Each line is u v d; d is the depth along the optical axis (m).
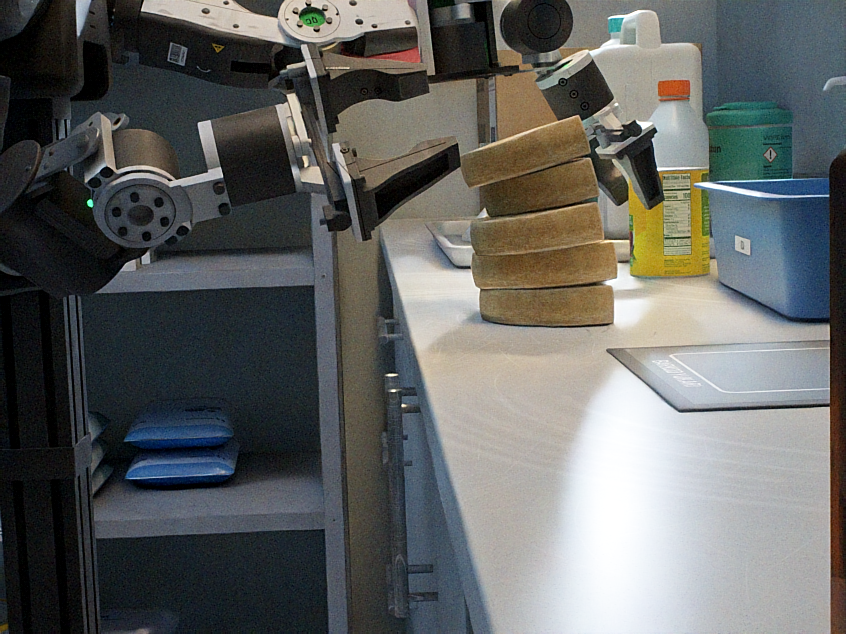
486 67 1.368
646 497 0.581
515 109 2.202
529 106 2.202
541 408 0.776
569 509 0.567
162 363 2.666
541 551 0.511
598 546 0.515
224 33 1.294
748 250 1.188
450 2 1.401
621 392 0.815
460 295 1.338
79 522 1.206
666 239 1.420
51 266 0.990
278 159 0.930
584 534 0.531
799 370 0.852
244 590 2.719
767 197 1.056
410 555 2.127
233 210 2.638
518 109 2.202
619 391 0.818
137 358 2.663
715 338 1.009
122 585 2.711
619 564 0.493
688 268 1.424
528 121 2.205
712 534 0.525
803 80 2.136
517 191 1.093
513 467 0.641
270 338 2.667
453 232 2.076
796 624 0.427
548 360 0.939
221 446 2.459
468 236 1.960
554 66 1.401
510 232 1.088
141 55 1.329
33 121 1.170
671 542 0.517
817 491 0.581
